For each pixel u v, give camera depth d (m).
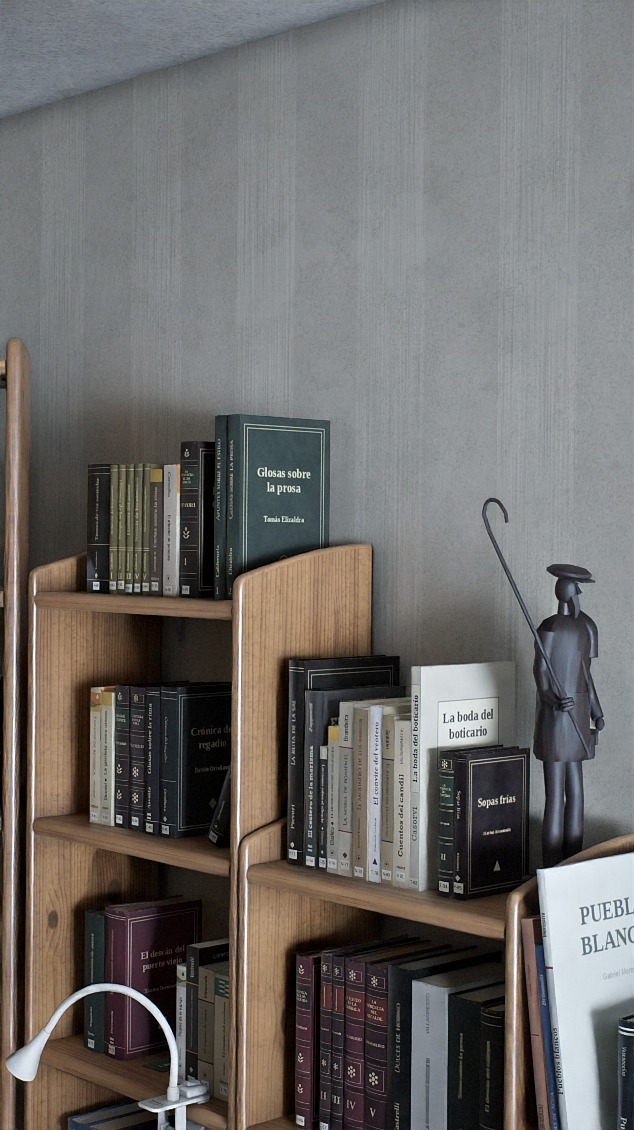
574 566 2.096
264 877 2.257
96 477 2.610
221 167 2.729
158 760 2.506
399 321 2.446
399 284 2.446
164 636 2.832
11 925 2.660
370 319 2.488
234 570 2.378
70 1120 2.643
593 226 2.198
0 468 3.185
